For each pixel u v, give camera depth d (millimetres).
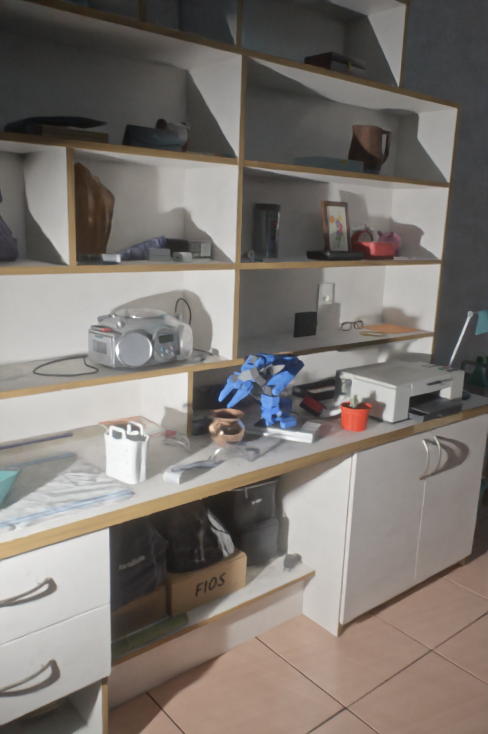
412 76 2698
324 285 2585
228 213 1928
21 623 1387
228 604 2024
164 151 1704
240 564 2085
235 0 1758
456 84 2899
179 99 2007
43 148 1579
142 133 1710
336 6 2224
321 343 2330
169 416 2012
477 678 2027
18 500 1487
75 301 1921
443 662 2093
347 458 2061
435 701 1919
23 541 1328
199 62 1902
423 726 1821
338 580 2161
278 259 2203
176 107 2006
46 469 1673
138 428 1760
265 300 2410
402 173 2704
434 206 2606
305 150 2386
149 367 1859
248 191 2254
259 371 1794
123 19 1558
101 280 1962
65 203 1571
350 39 2376
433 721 1841
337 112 2451
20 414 1883
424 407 2218
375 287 2810
